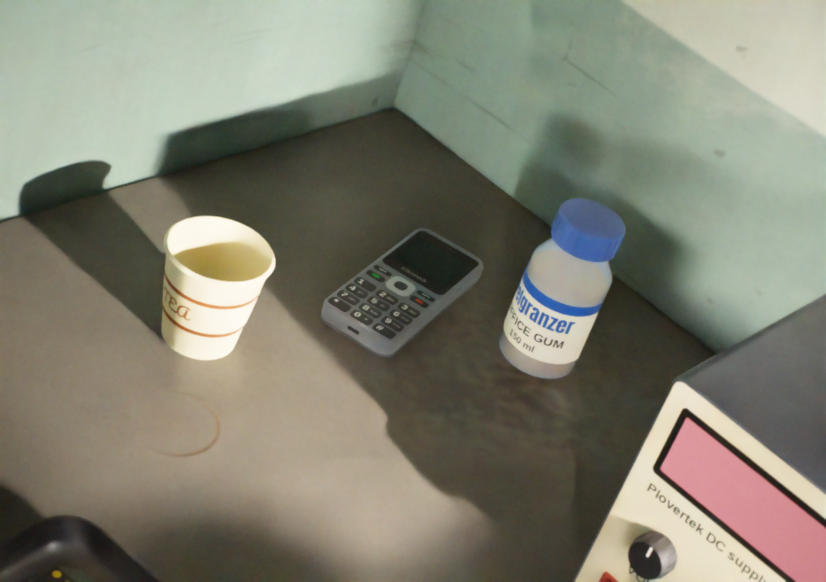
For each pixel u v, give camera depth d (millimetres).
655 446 747
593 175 1064
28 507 767
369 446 871
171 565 764
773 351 762
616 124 1038
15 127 902
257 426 859
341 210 1044
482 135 1121
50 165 944
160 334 896
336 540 808
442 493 857
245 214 1011
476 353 963
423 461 873
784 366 754
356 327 933
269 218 1015
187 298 859
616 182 1052
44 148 931
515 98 1091
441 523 839
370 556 806
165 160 1020
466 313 992
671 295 1048
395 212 1060
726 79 970
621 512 774
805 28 923
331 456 856
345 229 1028
